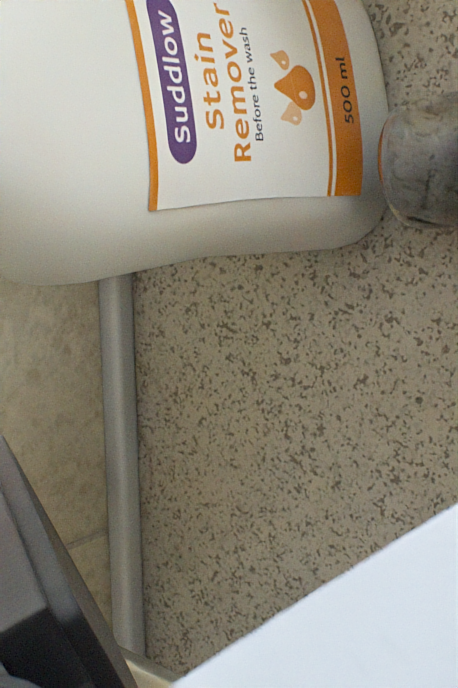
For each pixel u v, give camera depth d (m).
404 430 0.356
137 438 0.438
